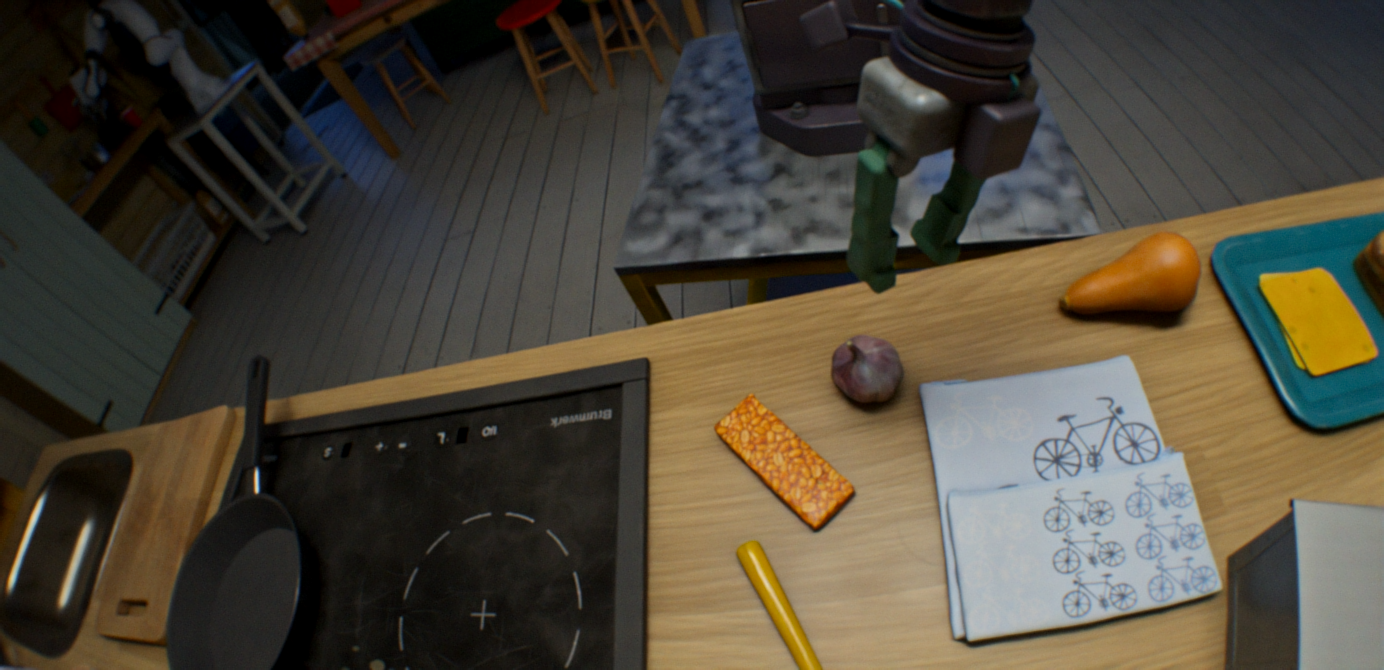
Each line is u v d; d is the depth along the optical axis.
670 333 0.560
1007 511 0.363
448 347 1.780
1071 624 0.306
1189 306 0.417
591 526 0.457
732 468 0.460
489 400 0.556
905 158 0.272
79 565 0.786
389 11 2.124
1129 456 0.361
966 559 0.352
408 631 0.437
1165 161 1.432
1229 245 0.420
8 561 0.682
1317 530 0.216
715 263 0.643
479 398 0.562
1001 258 0.504
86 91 1.824
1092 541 0.334
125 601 0.528
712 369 0.522
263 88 5.142
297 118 2.521
